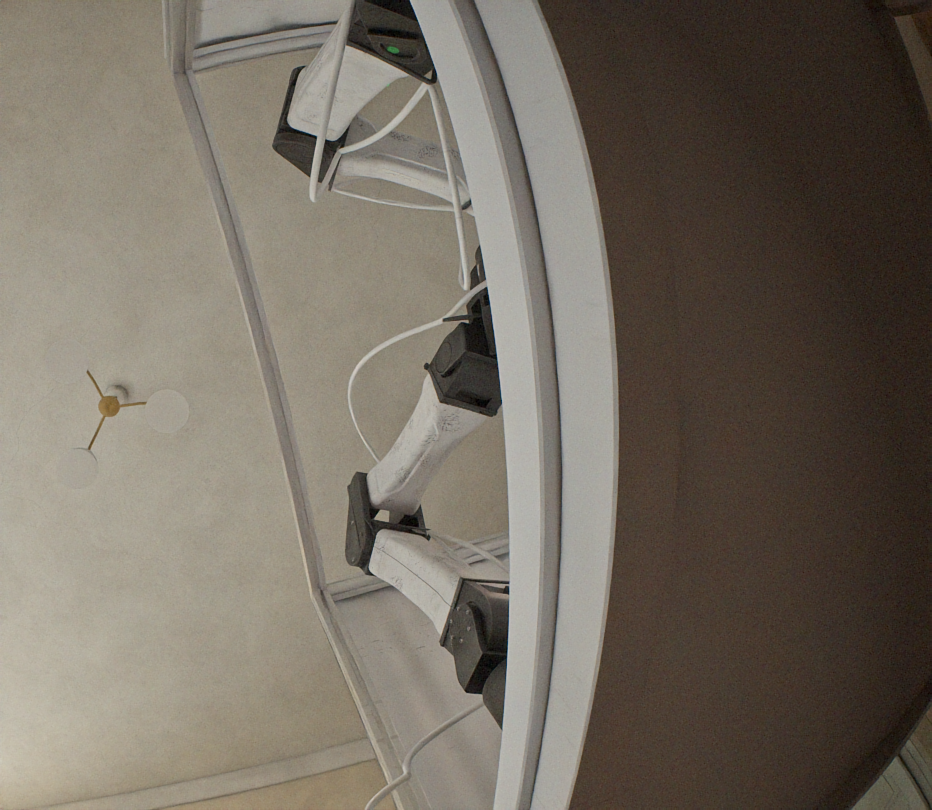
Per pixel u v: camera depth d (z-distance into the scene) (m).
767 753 0.301
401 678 1.019
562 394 0.186
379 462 0.697
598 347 0.155
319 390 1.887
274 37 0.769
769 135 0.112
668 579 0.227
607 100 0.108
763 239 0.143
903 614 0.240
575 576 0.212
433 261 1.660
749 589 0.229
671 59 0.112
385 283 1.706
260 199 1.598
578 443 0.185
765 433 0.188
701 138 0.128
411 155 0.461
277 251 1.676
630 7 0.103
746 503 0.206
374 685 0.957
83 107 1.461
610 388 0.156
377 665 1.077
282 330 1.796
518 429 0.215
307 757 2.655
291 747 2.646
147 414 1.577
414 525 0.661
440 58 0.151
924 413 0.148
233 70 1.396
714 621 0.239
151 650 2.390
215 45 0.782
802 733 0.296
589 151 0.118
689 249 0.155
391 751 0.821
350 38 0.248
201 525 2.128
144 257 1.695
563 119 0.119
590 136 0.116
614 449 0.164
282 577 2.223
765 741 0.293
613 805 0.309
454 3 0.123
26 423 1.956
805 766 0.321
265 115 1.466
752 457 0.194
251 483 2.049
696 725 0.277
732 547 0.218
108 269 1.713
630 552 0.181
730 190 0.137
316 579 1.294
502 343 0.205
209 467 2.025
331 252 1.669
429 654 1.045
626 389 0.153
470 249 1.629
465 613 0.406
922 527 0.195
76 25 1.319
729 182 0.135
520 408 0.208
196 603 2.282
